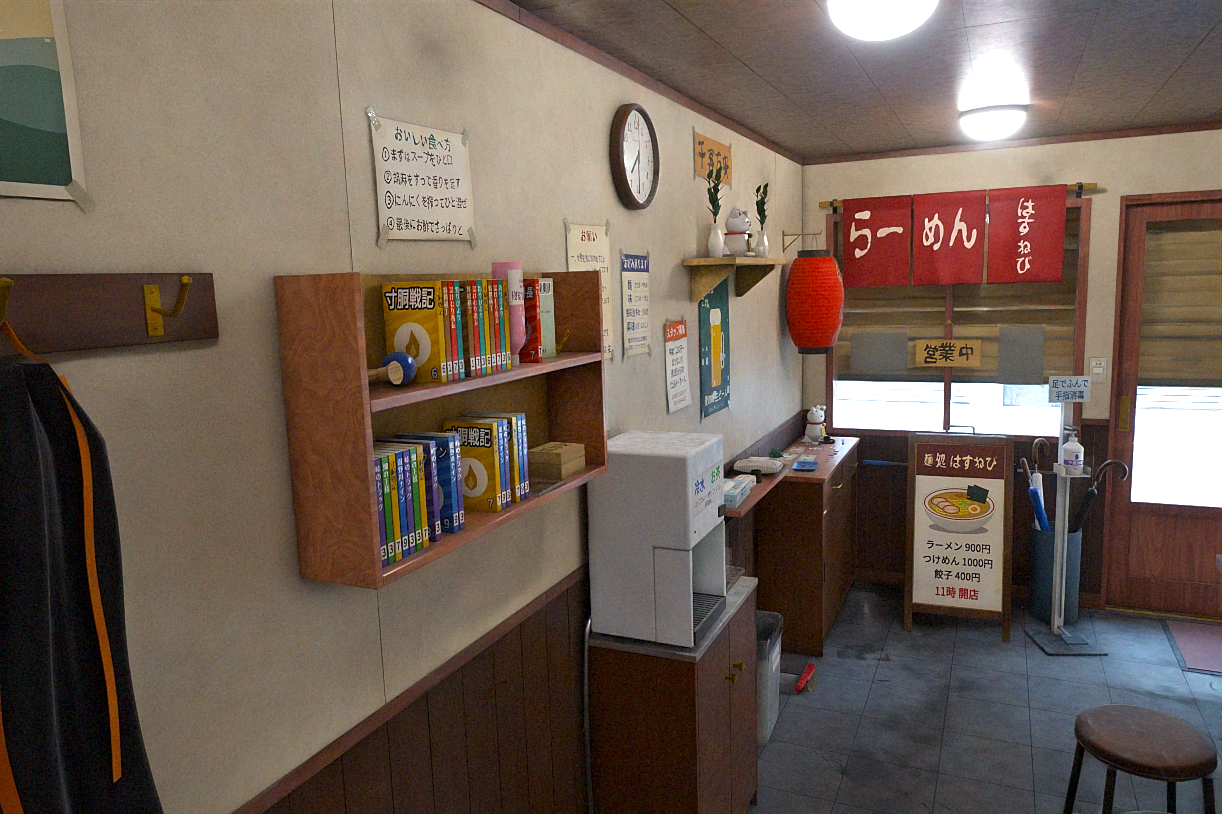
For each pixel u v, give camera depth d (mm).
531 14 1948
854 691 3549
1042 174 4131
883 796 2833
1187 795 2783
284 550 1325
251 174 1246
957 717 3315
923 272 4349
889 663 3791
